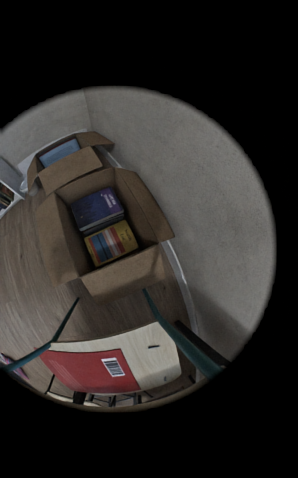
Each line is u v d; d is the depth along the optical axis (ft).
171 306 2.093
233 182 0.377
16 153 1.588
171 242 1.923
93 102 0.855
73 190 1.662
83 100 0.847
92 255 1.919
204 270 1.225
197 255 1.300
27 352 1.993
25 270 2.391
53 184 1.609
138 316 2.113
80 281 2.284
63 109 0.976
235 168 0.276
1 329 2.136
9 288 2.351
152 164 1.273
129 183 1.460
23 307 2.253
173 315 2.055
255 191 0.191
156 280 1.421
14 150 1.429
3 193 1.950
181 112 0.255
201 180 0.712
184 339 0.362
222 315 0.877
